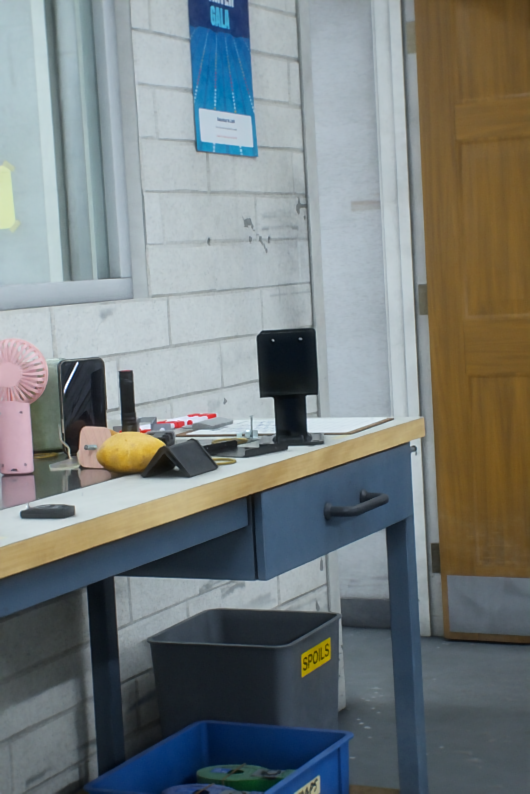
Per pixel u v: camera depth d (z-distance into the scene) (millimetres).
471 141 4910
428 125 4959
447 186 4952
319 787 2893
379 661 4891
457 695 4478
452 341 4991
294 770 2997
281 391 2627
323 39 5221
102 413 2670
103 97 3515
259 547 2412
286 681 3231
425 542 5137
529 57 4817
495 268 4915
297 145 4231
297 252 4223
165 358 3618
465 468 5012
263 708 3246
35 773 3161
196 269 3748
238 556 2425
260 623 3553
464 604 5054
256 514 2409
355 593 5356
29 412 2445
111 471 2422
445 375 5011
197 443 2391
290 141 4195
